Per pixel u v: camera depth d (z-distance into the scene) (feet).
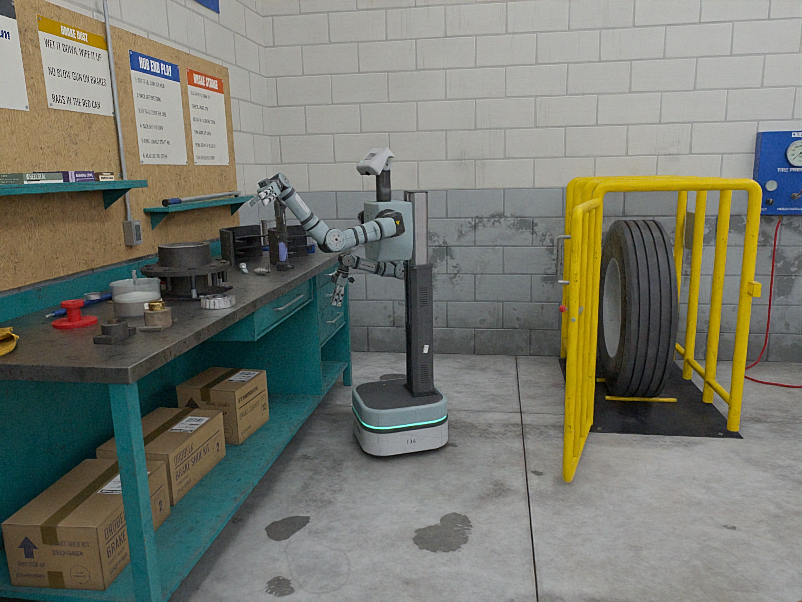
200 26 11.268
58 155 7.565
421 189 14.466
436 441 9.795
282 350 10.982
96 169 8.282
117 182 7.829
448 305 14.947
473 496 8.576
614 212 13.911
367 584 6.801
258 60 13.986
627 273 10.623
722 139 13.256
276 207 9.537
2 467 6.727
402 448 9.640
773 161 12.923
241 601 6.574
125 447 5.260
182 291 7.783
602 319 13.102
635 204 13.802
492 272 14.615
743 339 9.888
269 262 10.739
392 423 9.511
